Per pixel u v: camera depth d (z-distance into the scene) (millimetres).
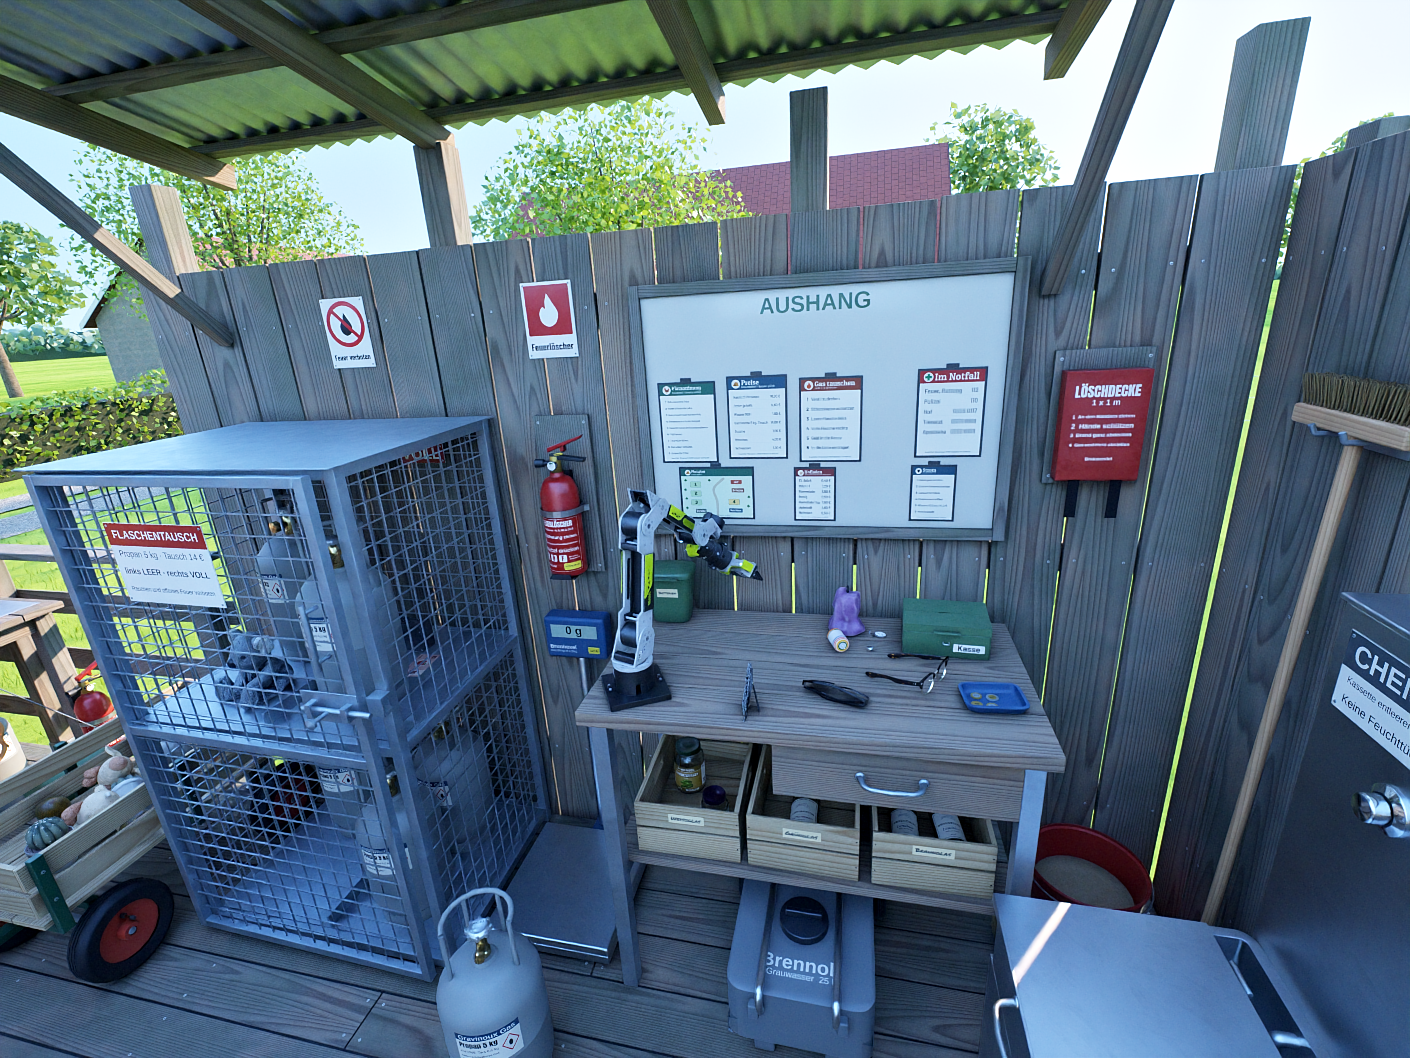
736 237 1612
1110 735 1798
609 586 2024
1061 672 1774
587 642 1984
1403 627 889
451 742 2108
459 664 1950
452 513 2073
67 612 2660
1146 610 1669
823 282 1572
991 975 1351
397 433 1700
